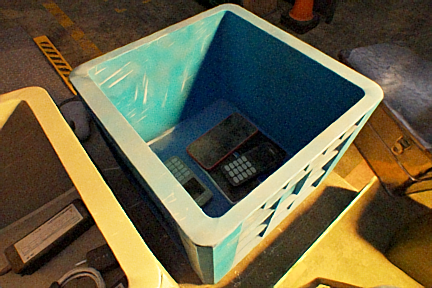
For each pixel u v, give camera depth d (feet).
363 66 4.632
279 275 1.299
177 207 0.751
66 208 1.346
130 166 0.959
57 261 1.285
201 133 1.771
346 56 4.791
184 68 1.507
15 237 1.360
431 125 3.813
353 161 4.808
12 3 8.046
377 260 3.794
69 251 1.314
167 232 1.373
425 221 3.295
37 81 5.882
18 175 1.227
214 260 0.822
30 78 5.938
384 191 4.446
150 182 0.799
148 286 0.631
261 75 1.494
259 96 1.611
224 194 1.471
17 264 1.196
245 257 1.350
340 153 1.270
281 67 1.340
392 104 4.073
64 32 7.331
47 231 1.276
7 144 1.103
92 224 1.371
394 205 4.296
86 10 8.061
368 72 4.534
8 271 1.226
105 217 0.733
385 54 4.837
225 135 1.685
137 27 7.494
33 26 7.453
